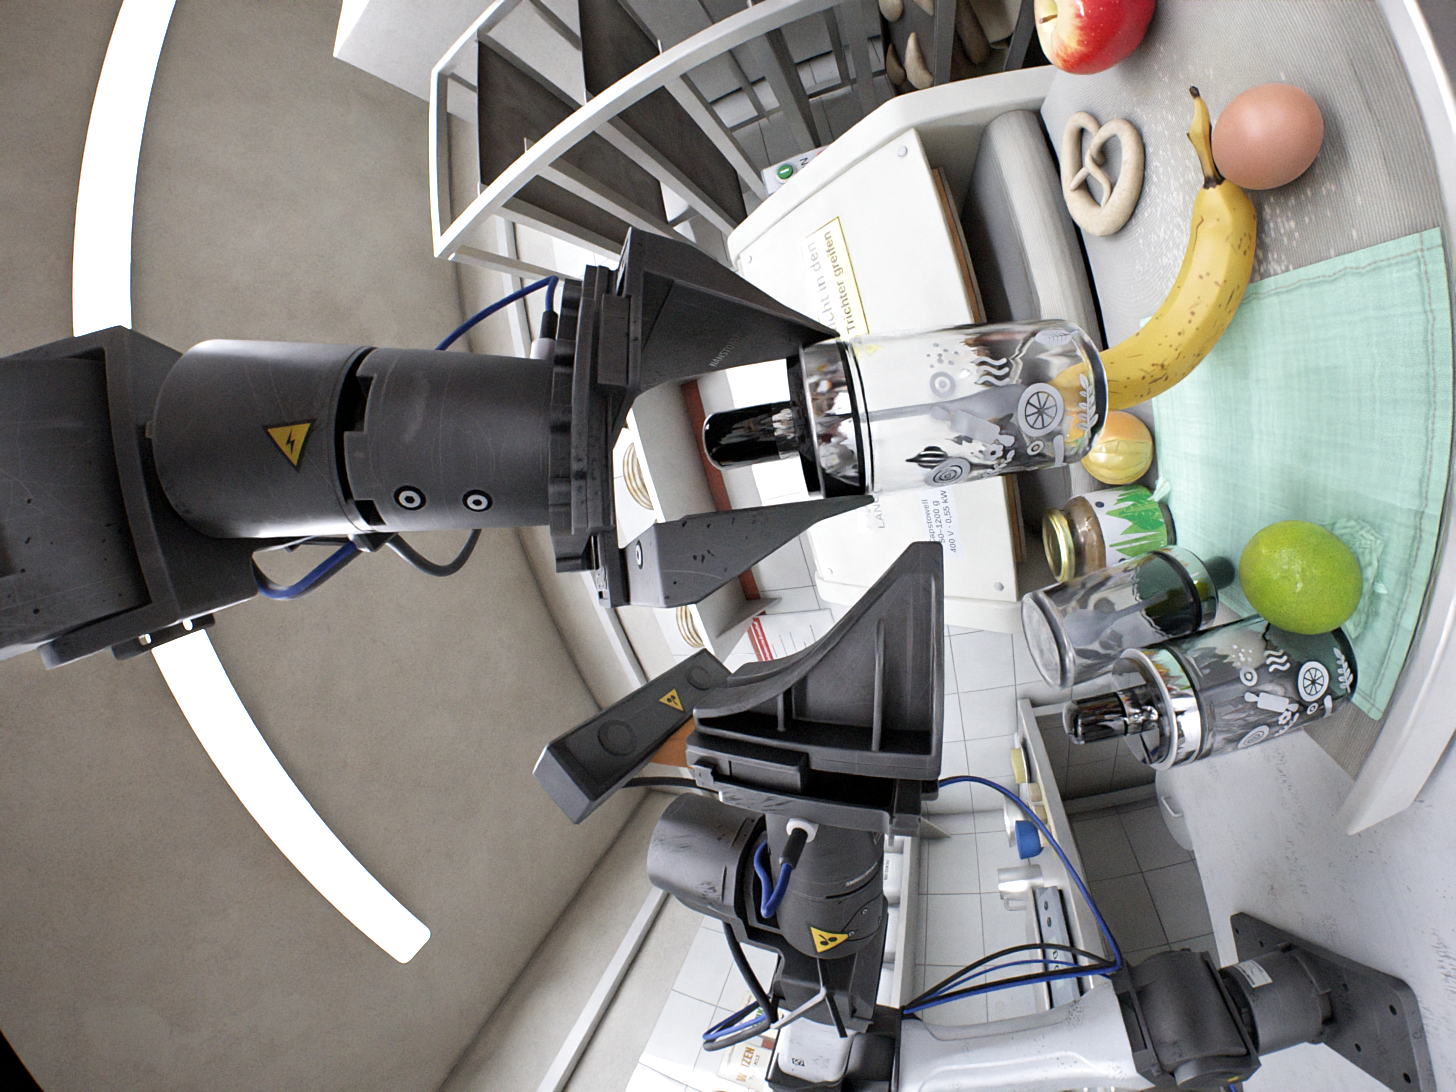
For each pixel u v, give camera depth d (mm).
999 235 375
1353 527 98
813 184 375
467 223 403
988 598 403
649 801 1642
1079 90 202
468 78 475
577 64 580
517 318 1138
